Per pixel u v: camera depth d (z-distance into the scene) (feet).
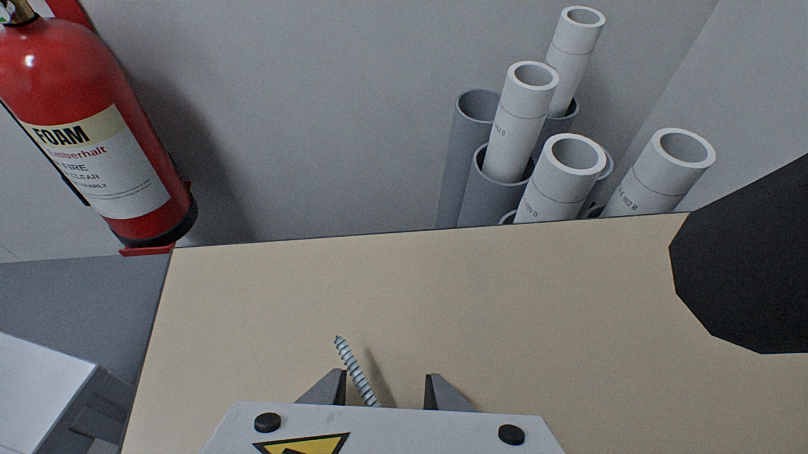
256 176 2.956
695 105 2.477
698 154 1.387
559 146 1.398
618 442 0.557
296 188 3.094
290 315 0.658
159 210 2.394
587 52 1.923
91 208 3.042
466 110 2.387
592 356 0.628
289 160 2.868
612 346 0.638
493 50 2.366
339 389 0.509
